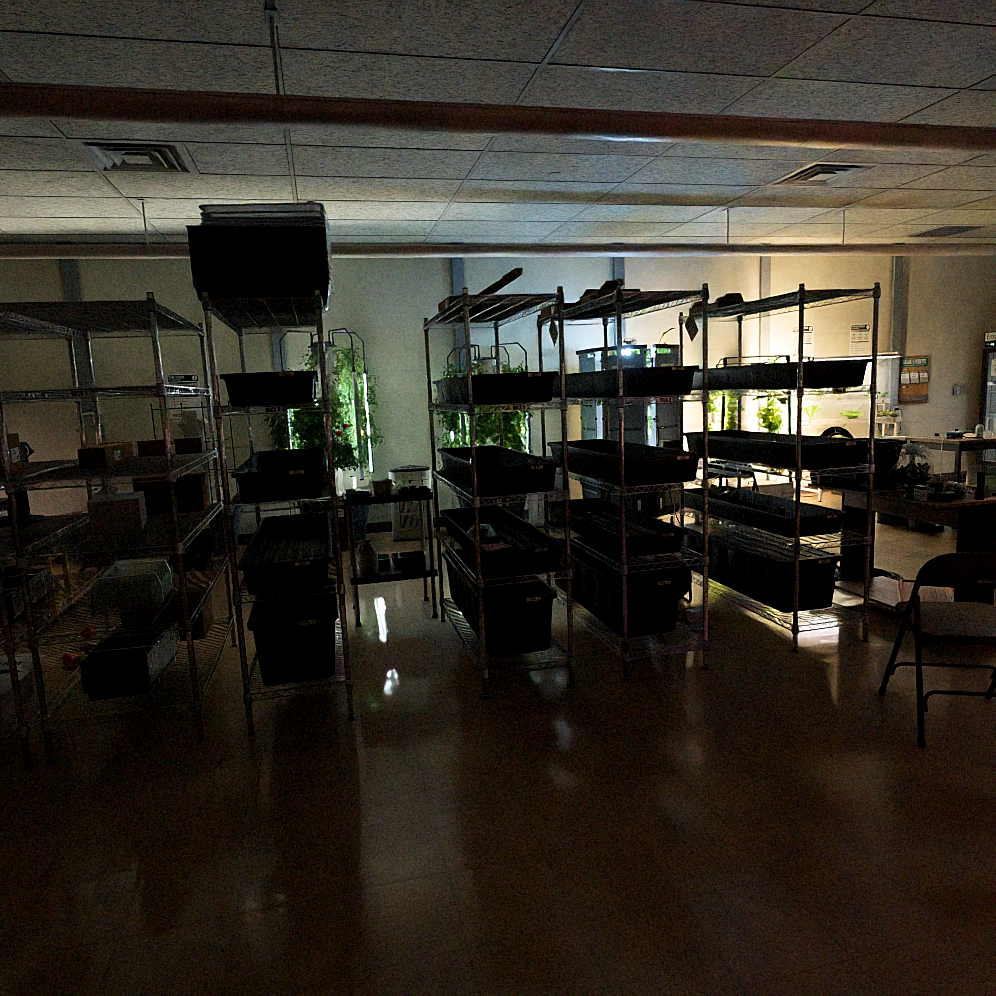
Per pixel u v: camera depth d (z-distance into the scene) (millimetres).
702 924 1877
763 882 2022
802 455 3584
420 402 7386
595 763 2700
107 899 2079
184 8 2717
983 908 1887
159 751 2954
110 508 3206
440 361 7377
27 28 2807
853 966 1722
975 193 6198
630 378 3239
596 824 2325
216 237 2798
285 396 2915
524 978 1732
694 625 4108
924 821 2261
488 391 3101
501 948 1828
